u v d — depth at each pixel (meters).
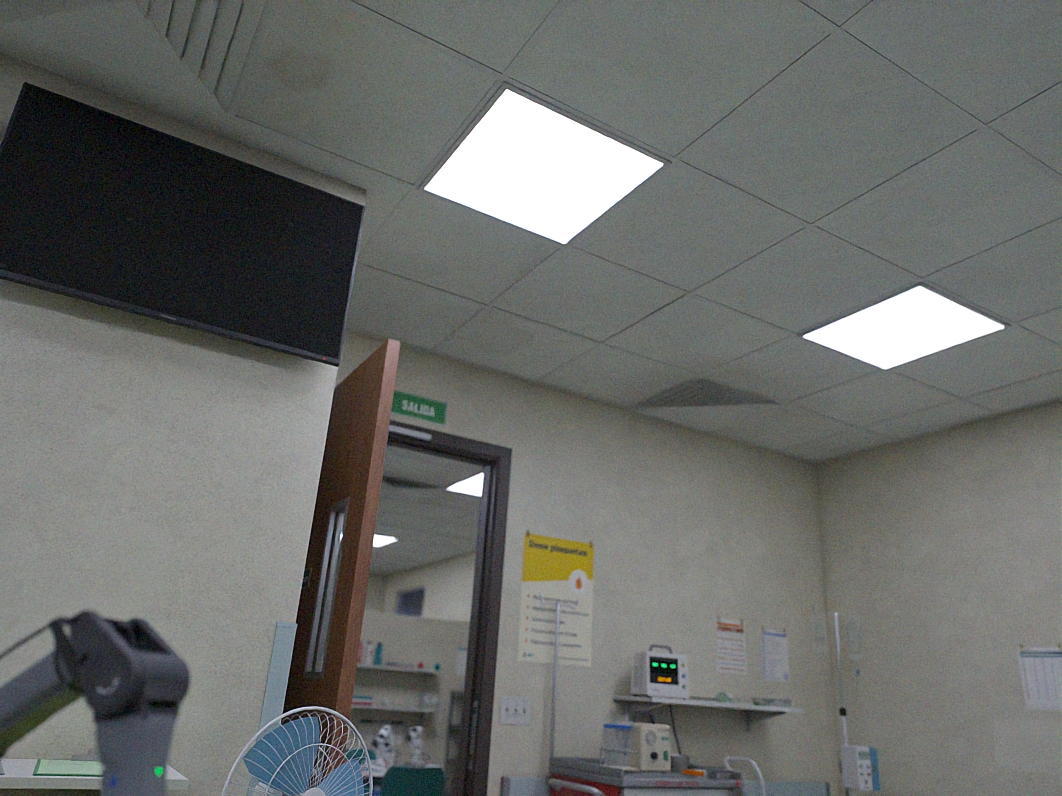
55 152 2.105
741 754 4.177
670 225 2.750
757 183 2.504
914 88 2.084
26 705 0.844
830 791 4.423
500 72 2.132
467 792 3.400
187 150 2.298
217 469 2.164
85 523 1.965
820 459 5.098
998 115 2.161
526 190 2.598
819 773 4.419
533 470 4.014
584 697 3.792
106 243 2.106
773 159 2.393
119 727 0.790
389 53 2.094
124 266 2.113
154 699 0.811
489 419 3.965
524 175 2.524
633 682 3.829
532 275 3.127
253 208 2.352
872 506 4.712
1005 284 2.971
